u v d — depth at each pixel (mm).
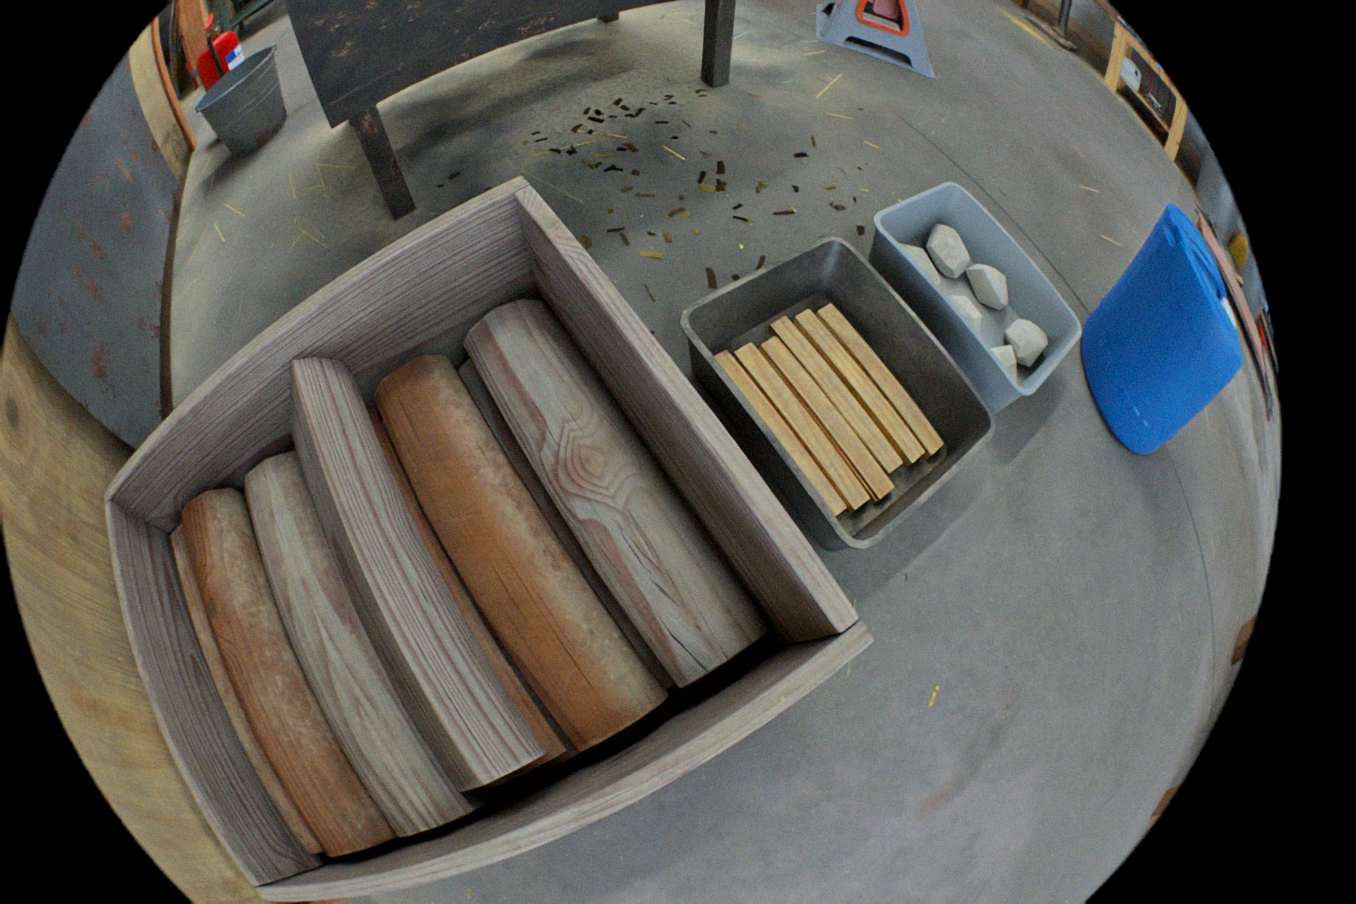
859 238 790
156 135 727
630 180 833
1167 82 671
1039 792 470
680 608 468
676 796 524
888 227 716
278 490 499
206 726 371
